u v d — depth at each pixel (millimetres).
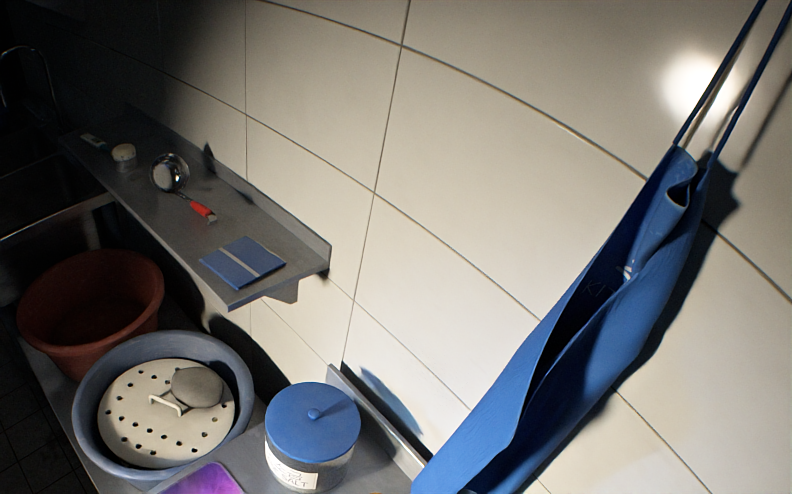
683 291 432
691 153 338
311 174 832
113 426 1338
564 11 335
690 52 272
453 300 745
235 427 1299
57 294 1626
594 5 308
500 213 576
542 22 361
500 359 734
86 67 1318
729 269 373
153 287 1617
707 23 241
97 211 1619
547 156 471
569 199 484
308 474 971
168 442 1338
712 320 419
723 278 384
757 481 457
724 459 487
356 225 824
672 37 275
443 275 731
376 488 1077
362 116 651
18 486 1931
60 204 1878
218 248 950
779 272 329
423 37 481
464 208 619
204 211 961
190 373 1379
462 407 878
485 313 706
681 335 462
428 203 665
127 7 910
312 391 990
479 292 691
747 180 307
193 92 951
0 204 1690
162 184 1036
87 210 1547
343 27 555
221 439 1366
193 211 1010
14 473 1957
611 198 440
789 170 267
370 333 986
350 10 524
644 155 379
